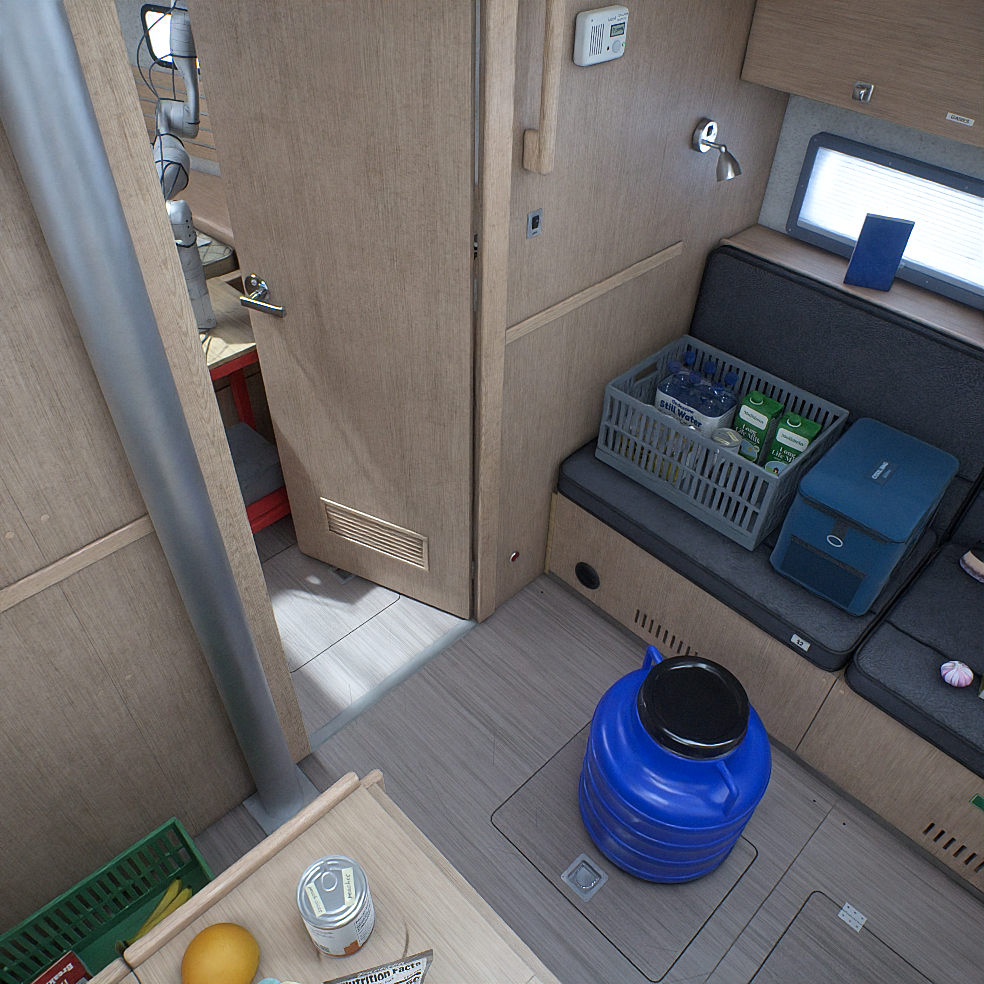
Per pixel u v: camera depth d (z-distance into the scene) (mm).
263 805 1843
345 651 2177
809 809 1873
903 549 1624
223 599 1291
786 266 2019
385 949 985
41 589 1154
